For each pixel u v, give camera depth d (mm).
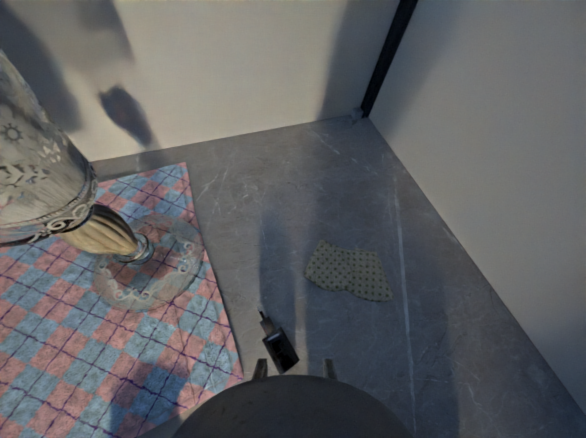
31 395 229
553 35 208
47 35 232
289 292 305
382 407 57
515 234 286
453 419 257
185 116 361
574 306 251
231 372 254
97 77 277
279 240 339
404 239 360
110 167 369
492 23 247
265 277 311
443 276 337
